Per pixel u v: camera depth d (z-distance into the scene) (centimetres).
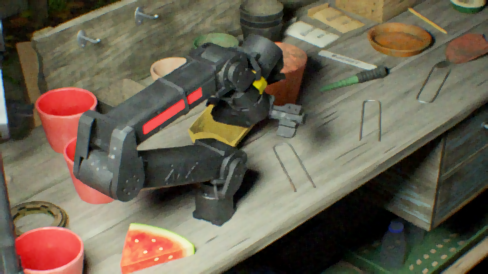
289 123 161.6
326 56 210.0
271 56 154.1
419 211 209.1
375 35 217.3
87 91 180.1
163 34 200.7
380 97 196.3
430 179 202.5
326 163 176.9
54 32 179.7
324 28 221.5
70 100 182.1
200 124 179.6
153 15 196.1
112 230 161.2
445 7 231.3
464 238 246.6
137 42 196.4
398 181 209.6
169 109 139.5
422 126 187.0
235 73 146.6
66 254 148.1
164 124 139.8
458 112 192.2
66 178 174.4
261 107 158.7
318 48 213.4
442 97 196.1
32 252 147.0
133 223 159.5
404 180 208.2
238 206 166.4
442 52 212.2
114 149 132.5
